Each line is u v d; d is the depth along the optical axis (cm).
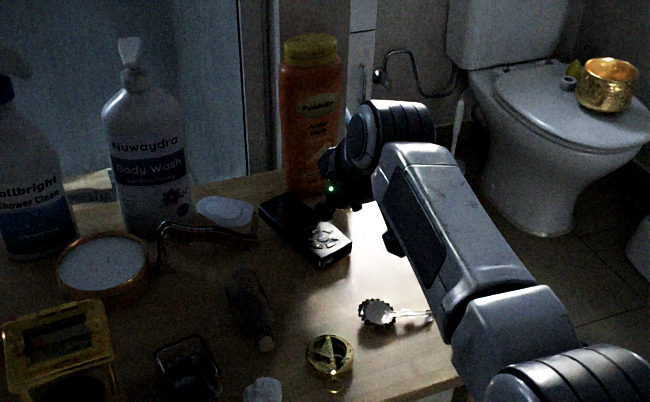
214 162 154.7
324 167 70.2
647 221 192.9
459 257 45.7
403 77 221.8
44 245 77.3
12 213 73.6
